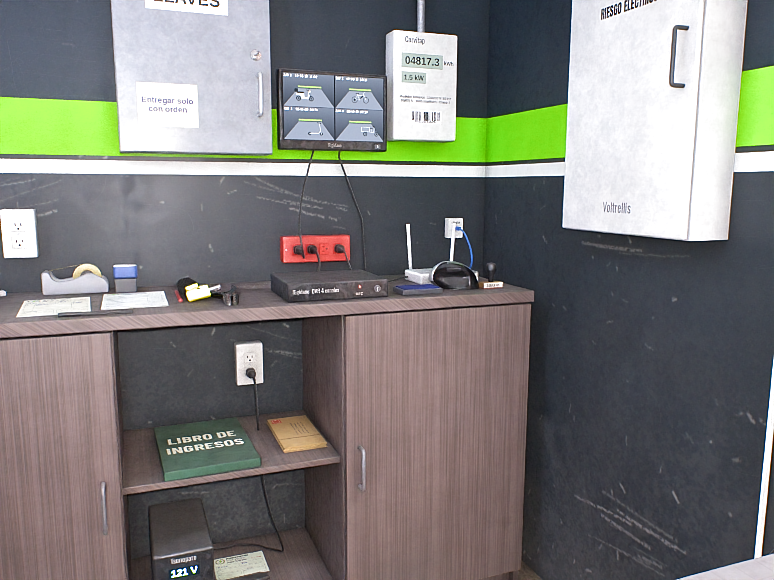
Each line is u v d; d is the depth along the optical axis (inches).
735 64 47.81
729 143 48.69
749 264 48.41
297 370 78.19
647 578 60.02
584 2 57.47
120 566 57.69
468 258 84.15
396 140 77.17
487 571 71.90
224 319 57.79
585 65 57.79
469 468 69.13
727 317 50.44
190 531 65.62
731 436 50.68
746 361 49.08
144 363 71.86
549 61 69.61
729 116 48.32
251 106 68.58
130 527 73.89
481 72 81.07
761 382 48.00
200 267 72.50
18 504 54.01
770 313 47.02
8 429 52.93
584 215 59.00
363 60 75.63
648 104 51.13
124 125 64.58
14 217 64.04
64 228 67.15
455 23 78.95
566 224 61.49
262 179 73.50
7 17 62.82
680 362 55.03
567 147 60.74
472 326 66.77
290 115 70.66
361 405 63.67
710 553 53.17
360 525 65.52
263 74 68.54
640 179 52.35
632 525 61.50
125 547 58.39
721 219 49.48
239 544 77.07
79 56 65.42
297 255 74.56
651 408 58.42
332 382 66.59
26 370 52.77
